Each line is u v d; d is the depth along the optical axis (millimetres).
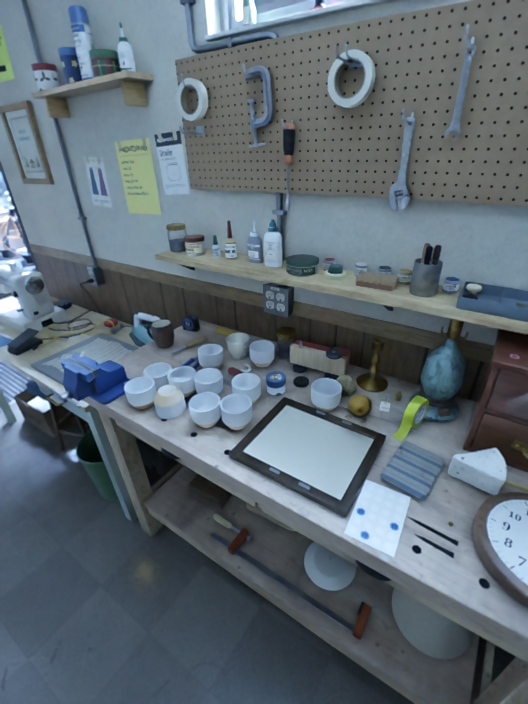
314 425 966
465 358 1014
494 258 865
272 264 1134
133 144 1360
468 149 778
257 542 1334
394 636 1059
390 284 926
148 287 1720
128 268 1737
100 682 1159
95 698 1123
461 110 738
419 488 771
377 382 1122
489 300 854
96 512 1731
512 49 667
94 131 1450
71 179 1656
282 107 963
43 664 1202
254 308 1389
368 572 748
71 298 2238
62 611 1349
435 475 802
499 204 792
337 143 927
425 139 815
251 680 1160
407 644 1040
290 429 955
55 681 1161
